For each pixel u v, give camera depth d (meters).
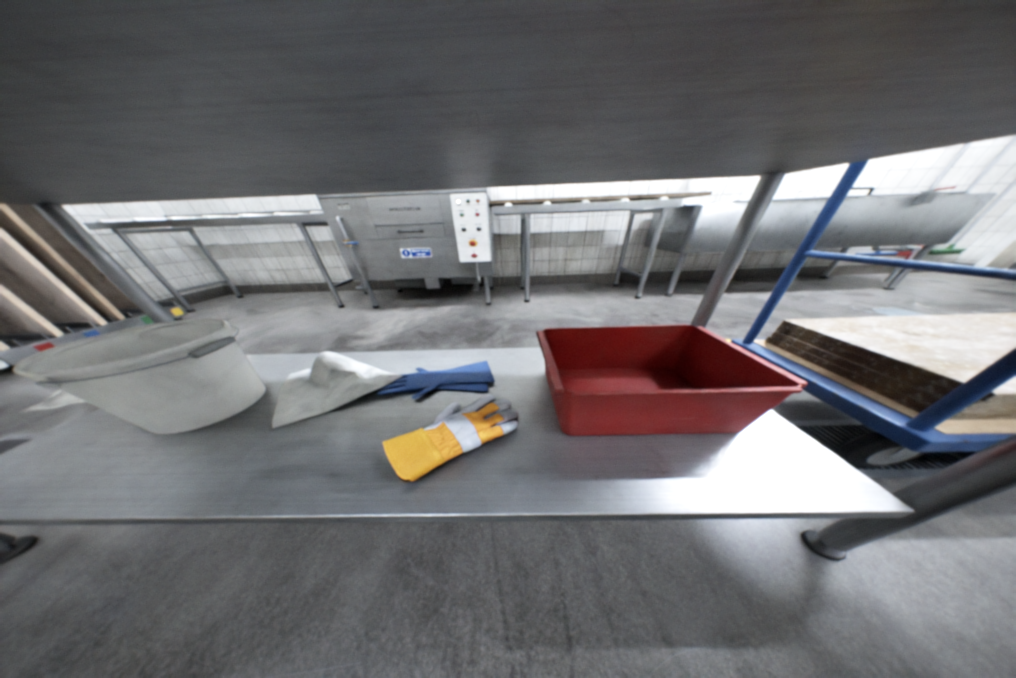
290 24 0.102
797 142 0.308
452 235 1.671
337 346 1.424
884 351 0.613
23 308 1.295
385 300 2.270
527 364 0.772
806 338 0.759
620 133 0.250
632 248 2.393
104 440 0.545
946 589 0.439
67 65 0.121
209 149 0.251
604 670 0.373
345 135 0.227
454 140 0.252
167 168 0.317
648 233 2.221
